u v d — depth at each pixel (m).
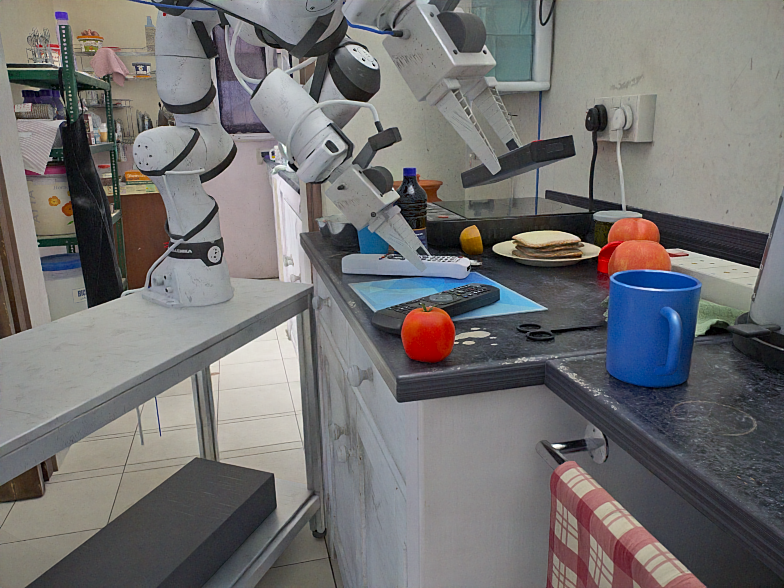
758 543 0.391
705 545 0.794
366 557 1.125
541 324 0.765
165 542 1.328
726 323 0.716
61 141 2.751
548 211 1.262
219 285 1.411
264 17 0.797
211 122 1.346
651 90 1.174
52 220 2.802
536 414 0.680
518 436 0.682
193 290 1.382
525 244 1.067
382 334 0.742
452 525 0.691
